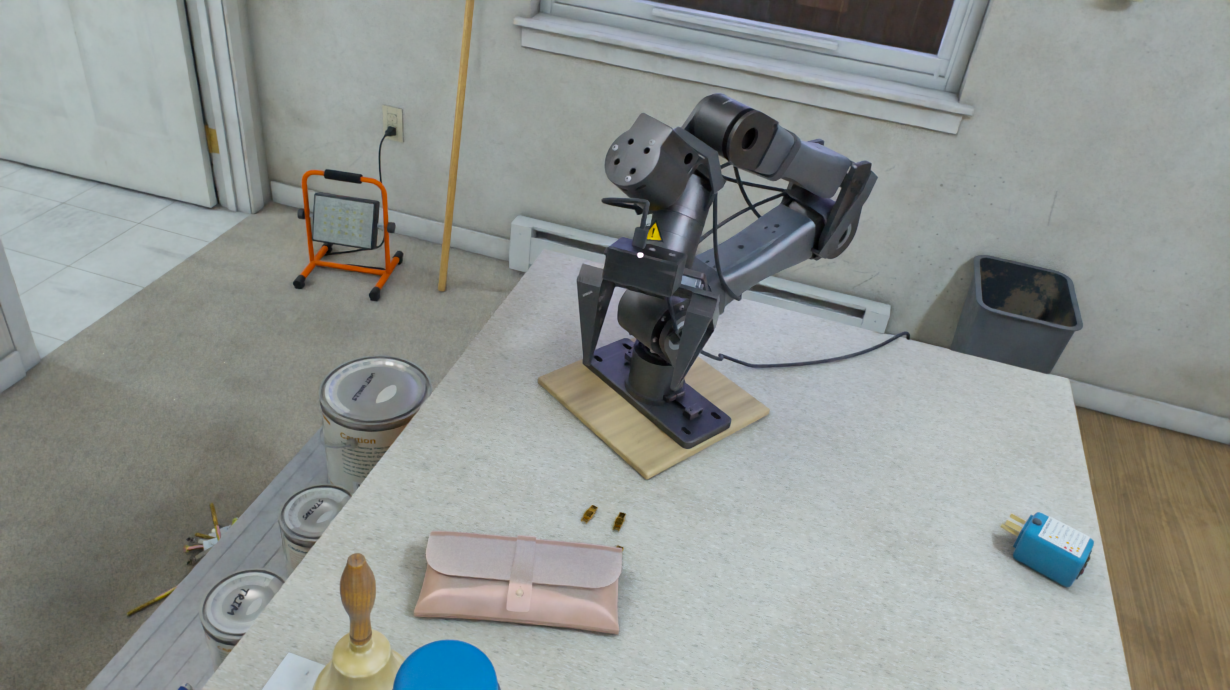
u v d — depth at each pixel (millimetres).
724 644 800
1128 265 2436
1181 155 2254
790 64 2467
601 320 914
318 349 2555
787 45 2480
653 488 950
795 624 825
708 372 1110
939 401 1124
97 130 3070
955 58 2362
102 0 2790
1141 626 2030
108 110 3014
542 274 1276
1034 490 1006
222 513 2035
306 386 2420
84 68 2947
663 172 829
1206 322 2454
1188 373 2544
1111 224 2393
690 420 1017
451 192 2724
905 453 1036
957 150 2413
